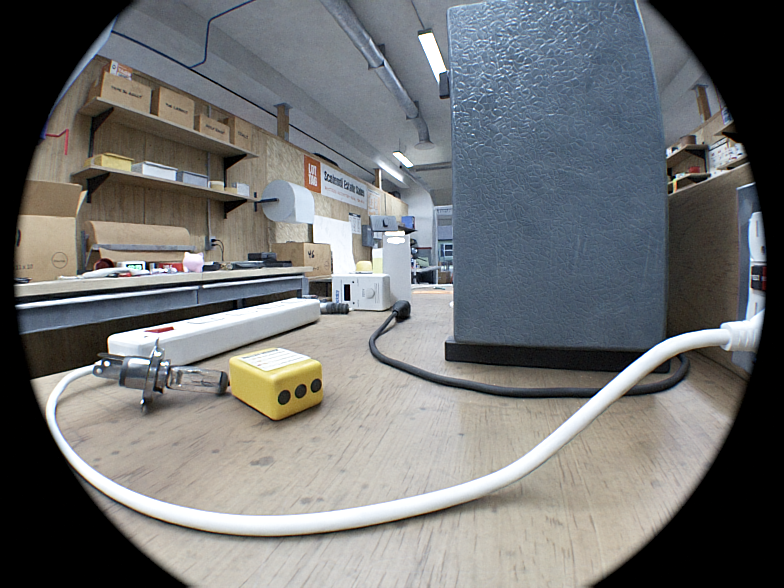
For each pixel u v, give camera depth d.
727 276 0.235
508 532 0.104
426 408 0.207
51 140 1.384
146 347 0.248
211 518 0.103
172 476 0.133
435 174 5.724
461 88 0.271
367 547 0.100
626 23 0.222
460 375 0.264
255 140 2.949
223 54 2.461
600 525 0.101
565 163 0.247
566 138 0.246
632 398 0.202
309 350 0.345
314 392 0.209
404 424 0.187
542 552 0.093
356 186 5.020
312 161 3.861
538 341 0.261
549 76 0.246
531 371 0.268
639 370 0.117
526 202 0.259
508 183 0.263
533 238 0.258
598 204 0.241
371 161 5.563
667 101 3.217
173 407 0.203
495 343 0.273
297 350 0.345
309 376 0.206
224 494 0.124
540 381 0.245
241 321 0.352
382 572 0.090
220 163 2.571
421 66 3.141
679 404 0.185
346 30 2.280
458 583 0.085
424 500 0.115
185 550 0.092
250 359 0.217
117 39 2.230
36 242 1.007
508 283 0.267
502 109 0.261
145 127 1.854
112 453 0.143
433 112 4.237
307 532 0.104
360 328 0.449
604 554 0.087
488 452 0.156
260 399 0.195
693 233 0.293
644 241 0.231
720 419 0.154
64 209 1.102
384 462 0.151
